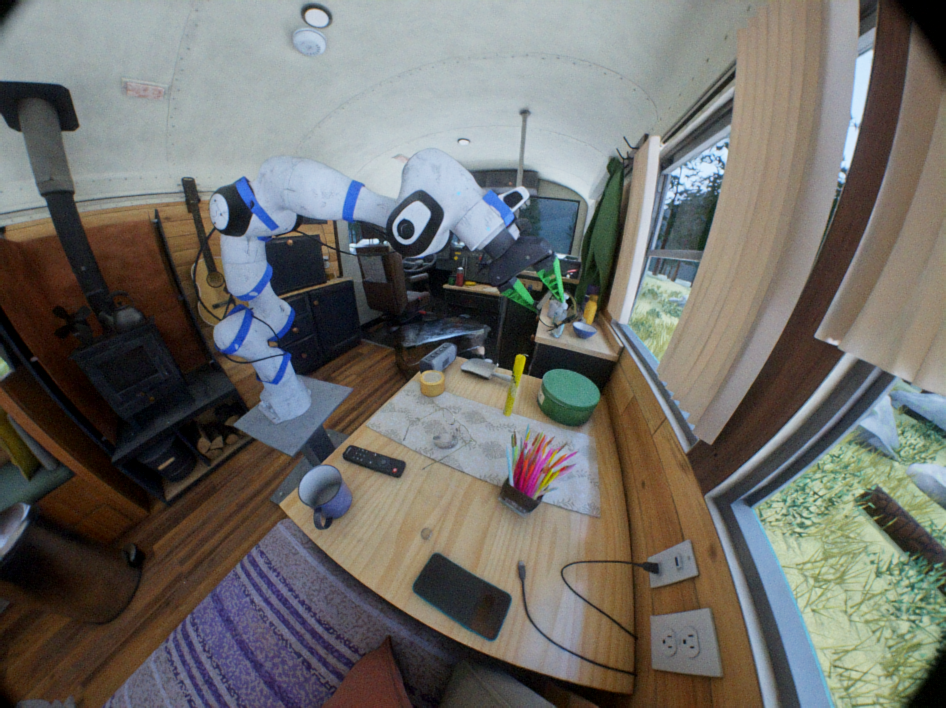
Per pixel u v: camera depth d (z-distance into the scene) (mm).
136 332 456
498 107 841
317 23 279
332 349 1798
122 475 436
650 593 184
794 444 98
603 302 965
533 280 1310
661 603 157
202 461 764
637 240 515
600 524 325
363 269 1785
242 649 150
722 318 198
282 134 816
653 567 194
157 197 525
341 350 1969
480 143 1350
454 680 161
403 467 427
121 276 479
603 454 474
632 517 317
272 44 301
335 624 237
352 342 2013
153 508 498
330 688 145
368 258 1677
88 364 295
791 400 105
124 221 428
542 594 234
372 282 1837
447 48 461
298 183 259
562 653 159
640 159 450
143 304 608
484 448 495
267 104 570
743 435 155
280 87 508
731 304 185
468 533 326
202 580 382
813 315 89
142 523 423
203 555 454
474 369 800
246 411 969
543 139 1086
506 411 586
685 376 276
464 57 503
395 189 2163
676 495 234
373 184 1870
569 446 499
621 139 674
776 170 91
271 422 582
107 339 363
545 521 342
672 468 267
